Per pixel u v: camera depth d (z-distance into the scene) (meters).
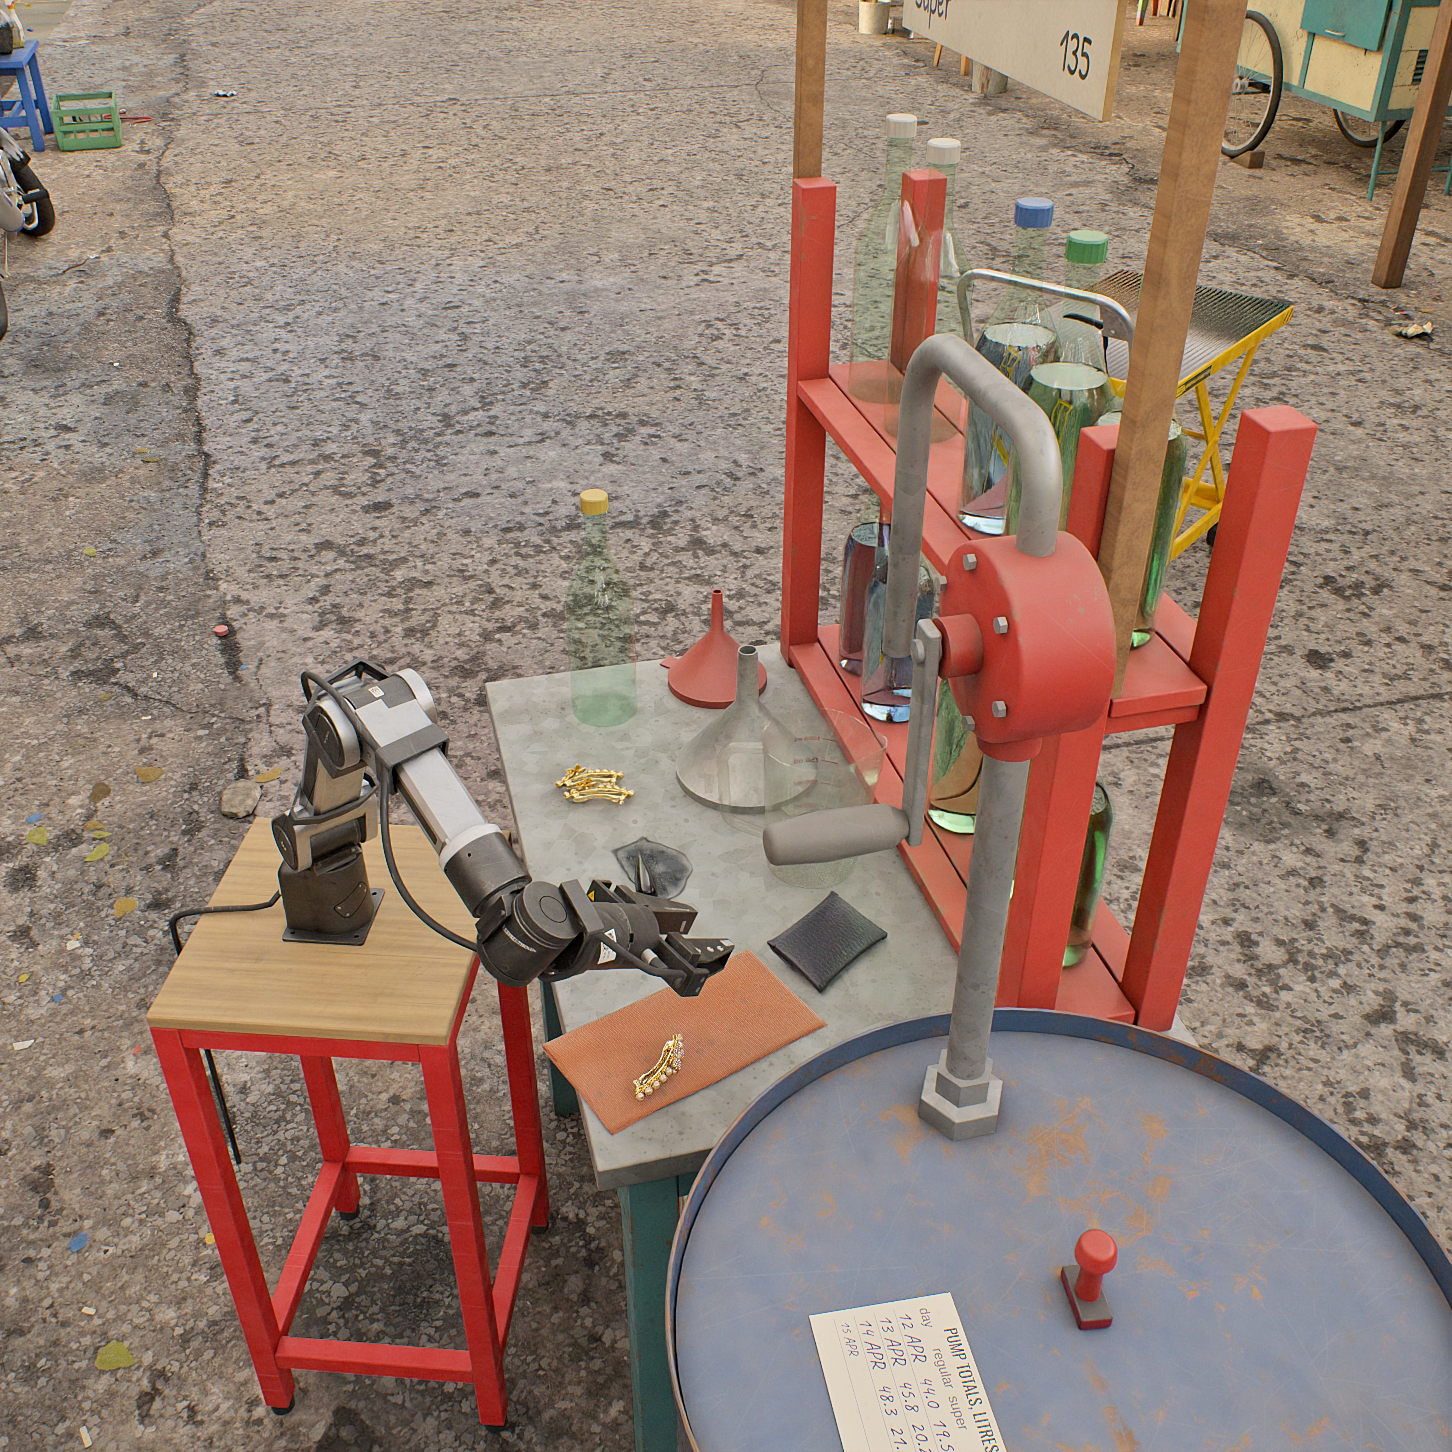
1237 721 1.208
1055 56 1.130
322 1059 1.947
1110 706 1.169
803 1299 1.064
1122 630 1.095
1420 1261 1.088
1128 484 1.024
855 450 1.565
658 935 1.279
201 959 1.554
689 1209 1.112
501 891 1.195
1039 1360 1.024
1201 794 1.245
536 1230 2.109
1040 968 1.316
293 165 7.209
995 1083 1.200
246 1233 1.706
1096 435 1.050
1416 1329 1.042
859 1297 1.065
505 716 1.862
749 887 1.588
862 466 1.544
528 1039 1.902
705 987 1.457
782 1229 1.113
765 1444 0.974
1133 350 0.987
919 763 0.980
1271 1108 1.208
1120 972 1.430
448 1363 1.804
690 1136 1.310
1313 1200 1.134
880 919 1.546
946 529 1.412
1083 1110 1.208
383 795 1.231
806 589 1.896
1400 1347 1.031
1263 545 1.113
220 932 1.588
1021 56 1.184
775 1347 1.032
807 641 1.941
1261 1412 0.992
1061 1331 1.042
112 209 6.579
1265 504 1.092
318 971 1.538
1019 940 1.309
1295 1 6.751
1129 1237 1.106
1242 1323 1.047
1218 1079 1.234
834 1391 1.004
